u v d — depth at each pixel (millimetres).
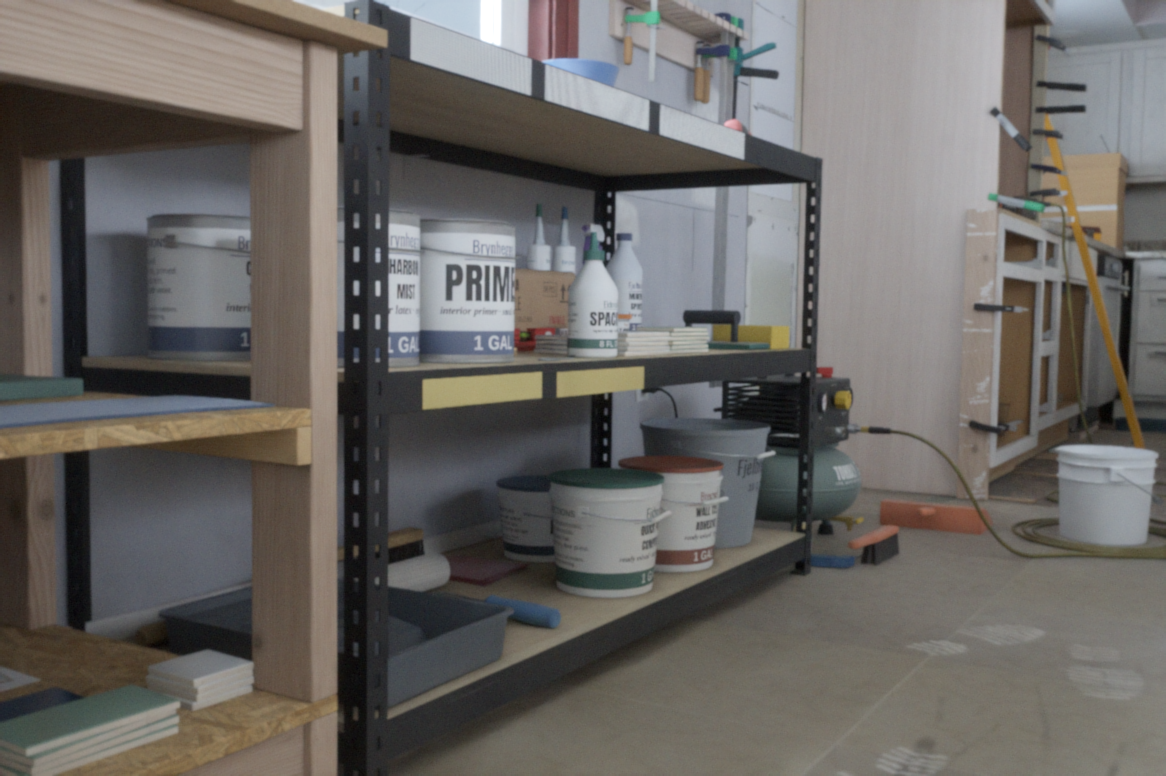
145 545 1728
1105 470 2935
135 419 1026
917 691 1776
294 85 1135
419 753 1498
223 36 1058
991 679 1841
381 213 1311
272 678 1213
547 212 2613
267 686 1217
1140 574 2620
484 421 2446
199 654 1242
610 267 2674
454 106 1865
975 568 2657
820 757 1506
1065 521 3034
